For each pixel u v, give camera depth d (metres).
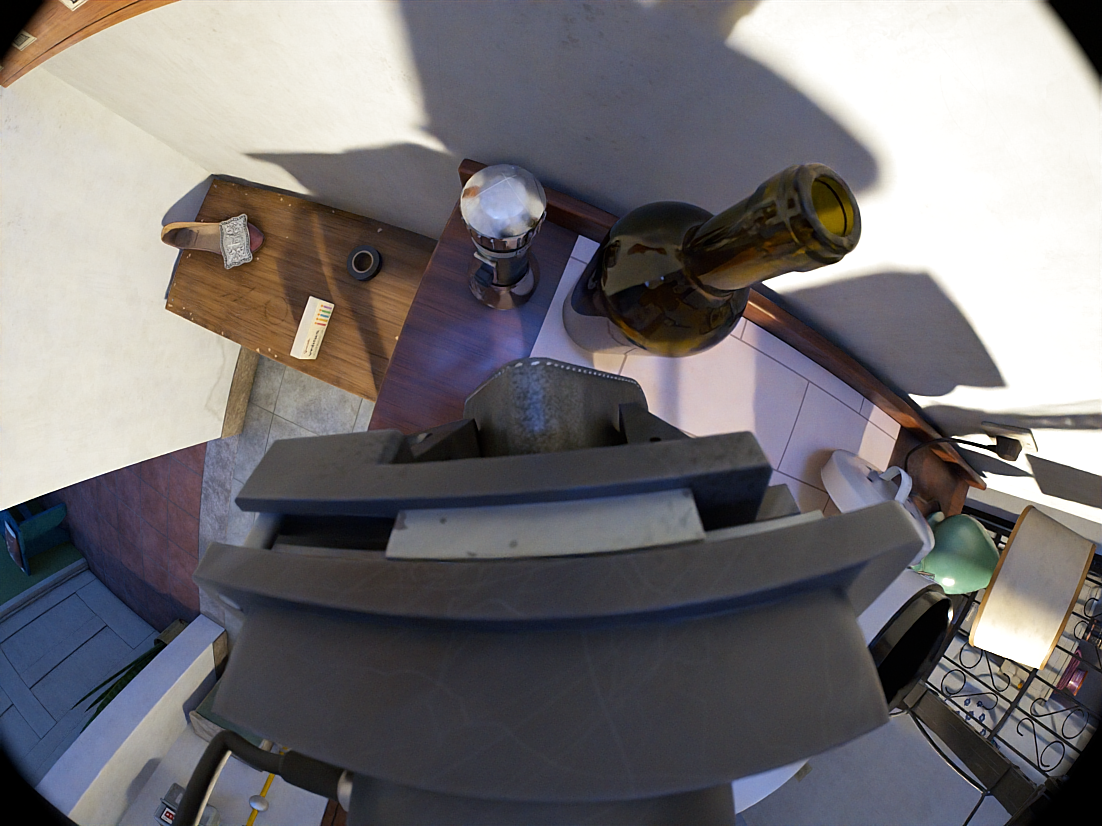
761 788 0.156
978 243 0.116
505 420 0.089
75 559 0.932
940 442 0.401
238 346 0.939
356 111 0.268
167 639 0.949
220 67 0.183
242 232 0.547
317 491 0.053
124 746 0.354
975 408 0.280
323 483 0.054
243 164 0.470
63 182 0.197
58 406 0.327
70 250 0.273
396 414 0.361
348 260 0.595
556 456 0.053
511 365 0.085
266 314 0.604
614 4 0.112
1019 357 0.155
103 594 0.971
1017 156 0.054
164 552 1.075
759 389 0.395
